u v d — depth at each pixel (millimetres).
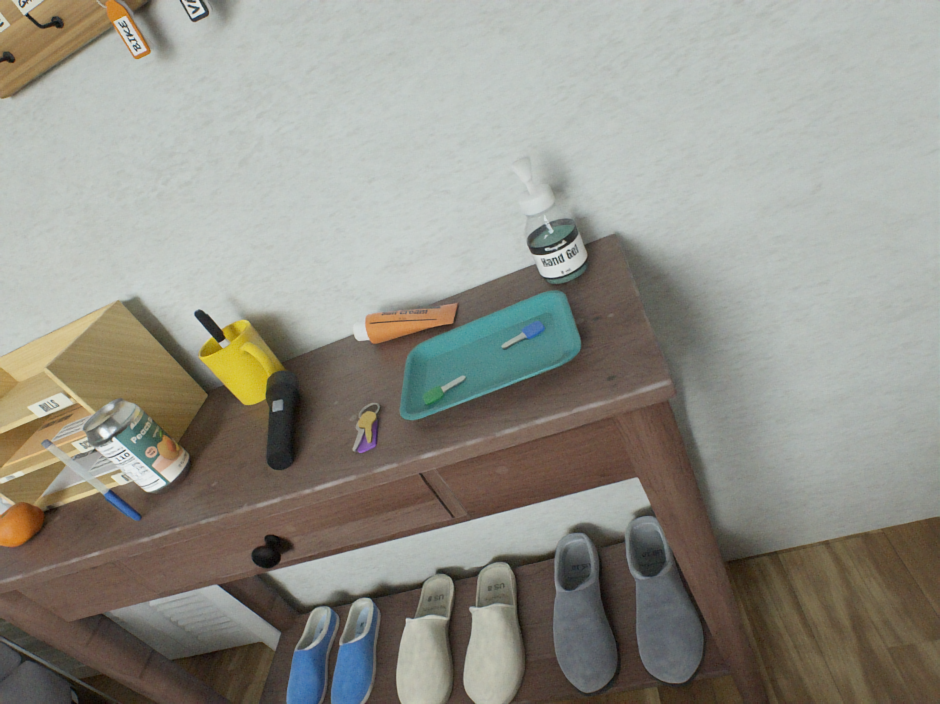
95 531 708
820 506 1029
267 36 614
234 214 740
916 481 980
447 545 1146
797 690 925
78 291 822
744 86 623
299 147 684
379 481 563
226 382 764
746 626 1032
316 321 835
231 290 809
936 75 608
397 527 644
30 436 871
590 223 726
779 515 1049
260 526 655
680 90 628
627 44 604
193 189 721
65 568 689
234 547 683
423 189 709
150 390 787
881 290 764
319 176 705
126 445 656
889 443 930
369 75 633
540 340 597
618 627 933
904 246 725
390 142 676
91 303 833
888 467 963
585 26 596
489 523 1098
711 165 676
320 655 1114
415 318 724
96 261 790
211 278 799
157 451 680
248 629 1365
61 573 696
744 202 701
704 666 833
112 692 1609
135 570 725
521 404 535
